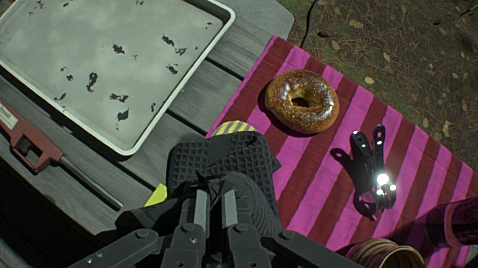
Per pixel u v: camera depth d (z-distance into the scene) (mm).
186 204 170
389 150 503
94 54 482
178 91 463
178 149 442
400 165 499
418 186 494
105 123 455
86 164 437
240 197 185
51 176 424
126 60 486
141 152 452
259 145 438
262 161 437
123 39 495
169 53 498
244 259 113
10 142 426
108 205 426
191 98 484
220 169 436
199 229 139
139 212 196
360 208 470
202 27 518
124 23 503
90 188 429
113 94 468
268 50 521
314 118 468
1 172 1014
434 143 518
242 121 483
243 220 157
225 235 149
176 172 437
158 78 484
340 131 500
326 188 472
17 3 474
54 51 474
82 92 463
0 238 948
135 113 465
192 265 108
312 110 473
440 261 463
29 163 408
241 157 435
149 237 131
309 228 453
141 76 482
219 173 295
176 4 525
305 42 1311
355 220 464
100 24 498
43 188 417
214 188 173
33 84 450
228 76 501
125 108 465
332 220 460
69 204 418
